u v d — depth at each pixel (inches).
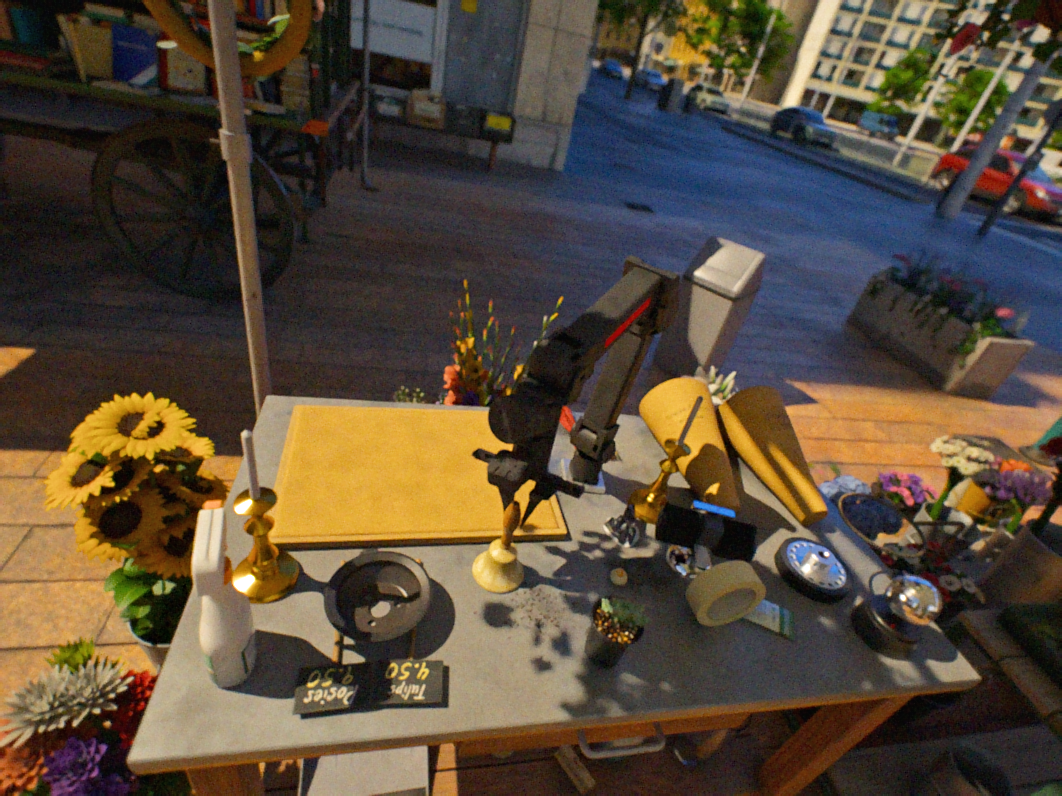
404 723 25.32
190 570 41.53
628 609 27.86
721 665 31.00
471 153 308.49
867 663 33.01
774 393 47.61
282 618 28.38
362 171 139.80
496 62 292.08
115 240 110.62
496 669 28.29
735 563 31.72
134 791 37.32
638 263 32.05
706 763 48.18
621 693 28.50
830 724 40.53
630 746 29.72
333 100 120.57
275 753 23.79
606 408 36.84
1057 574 50.10
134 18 90.91
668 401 45.34
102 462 37.34
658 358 134.39
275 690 25.44
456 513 35.76
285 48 39.06
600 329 28.56
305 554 31.84
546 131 308.11
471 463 40.13
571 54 287.99
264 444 38.69
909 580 32.82
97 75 90.67
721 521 34.24
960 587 52.27
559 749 45.37
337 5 126.22
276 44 39.02
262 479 35.97
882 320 179.04
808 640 33.59
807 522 42.32
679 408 44.58
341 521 33.43
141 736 22.97
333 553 32.26
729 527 34.28
